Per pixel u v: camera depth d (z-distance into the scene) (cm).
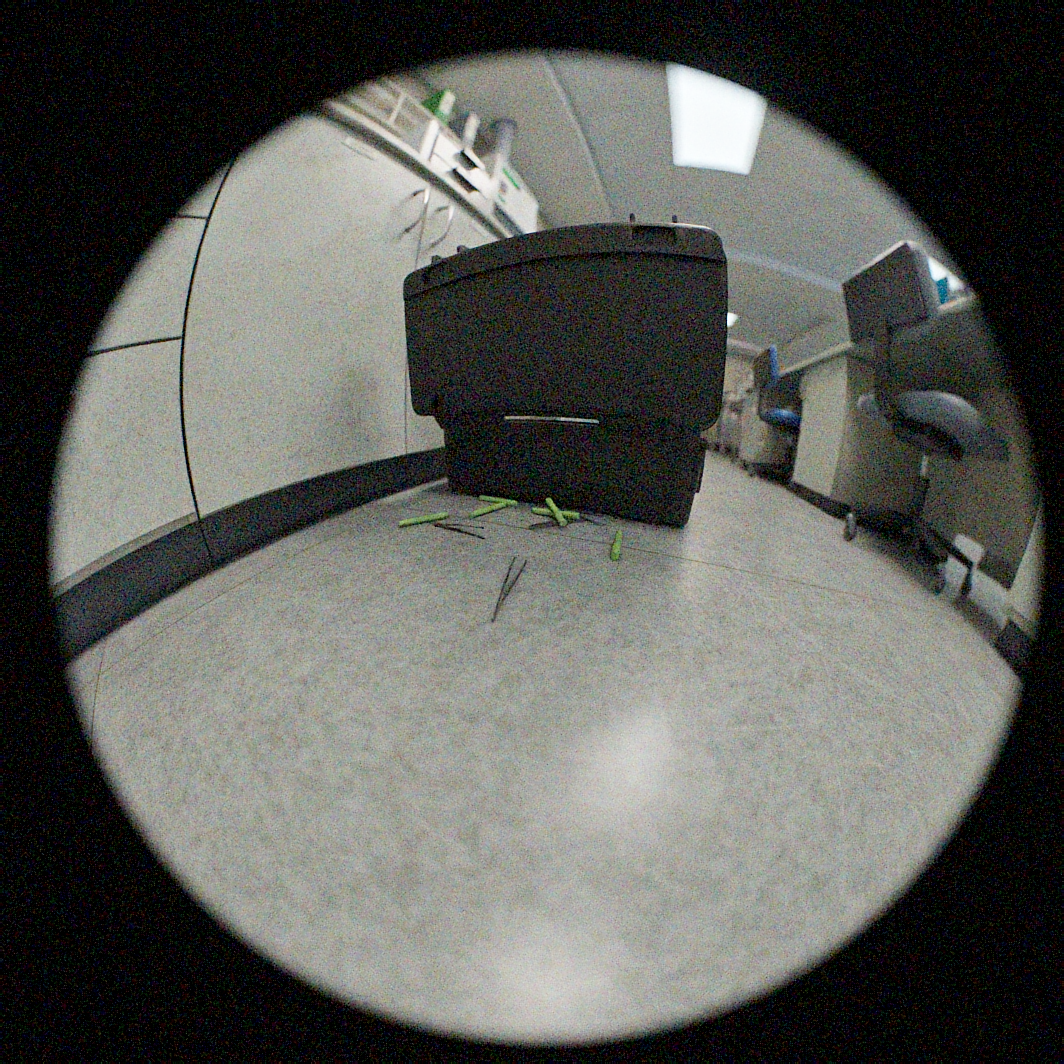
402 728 13.6
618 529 46.1
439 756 12.4
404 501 56.7
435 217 34.8
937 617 17.4
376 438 49.2
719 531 48.7
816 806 6.8
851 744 9.2
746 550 41.0
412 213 29.5
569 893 6.1
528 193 76.9
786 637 21.2
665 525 49.5
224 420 19.9
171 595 16.7
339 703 14.0
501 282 30.0
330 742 11.3
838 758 8.9
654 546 40.5
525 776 11.9
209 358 14.0
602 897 5.8
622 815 9.7
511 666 19.5
